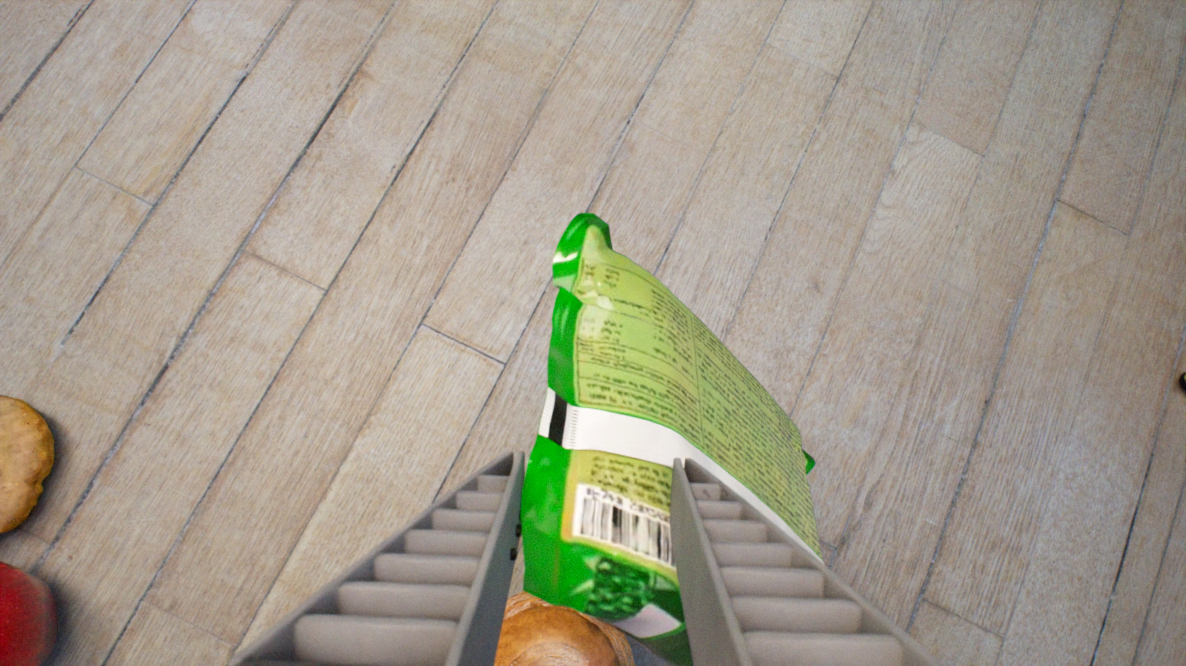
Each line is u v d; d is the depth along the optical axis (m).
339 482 0.418
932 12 0.523
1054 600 0.444
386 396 0.431
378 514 0.417
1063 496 0.458
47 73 0.451
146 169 0.445
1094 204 0.504
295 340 0.432
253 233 0.443
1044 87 0.520
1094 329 0.484
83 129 0.446
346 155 0.459
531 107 0.478
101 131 0.447
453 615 0.114
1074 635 0.441
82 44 0.457
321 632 0.103
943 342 0.472
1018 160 0.505
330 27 0.476
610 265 0.232
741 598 0.115
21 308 0.421
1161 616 0.448
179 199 0.443
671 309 0.240
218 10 0.471
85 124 0.447
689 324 0.246
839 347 0.464
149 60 0.459
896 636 0.106
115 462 0.409
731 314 0.462
